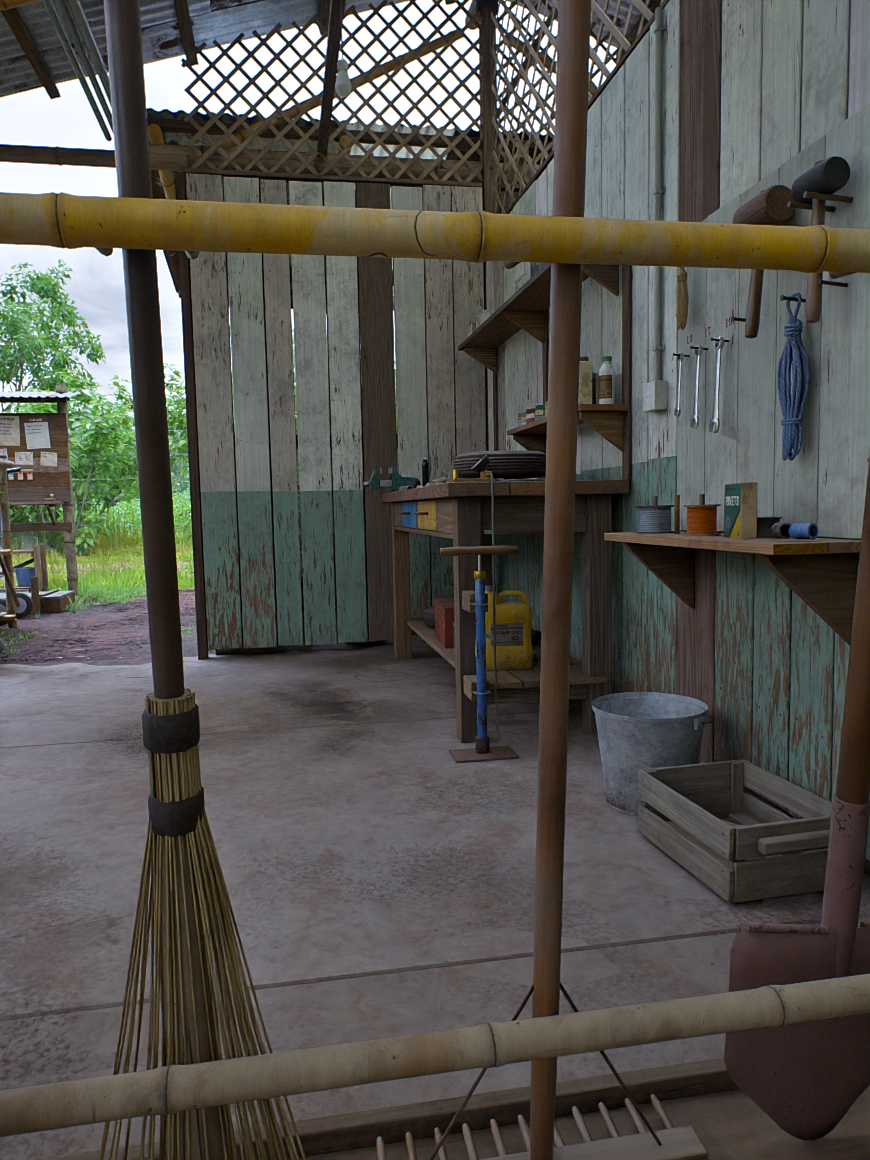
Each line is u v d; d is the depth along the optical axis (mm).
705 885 1702
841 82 1676
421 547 4610
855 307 1625
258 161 4324
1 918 1626
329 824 2074
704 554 2290
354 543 4542
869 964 938
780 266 729
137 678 3975
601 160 2904
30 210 607
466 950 1471
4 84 4318
